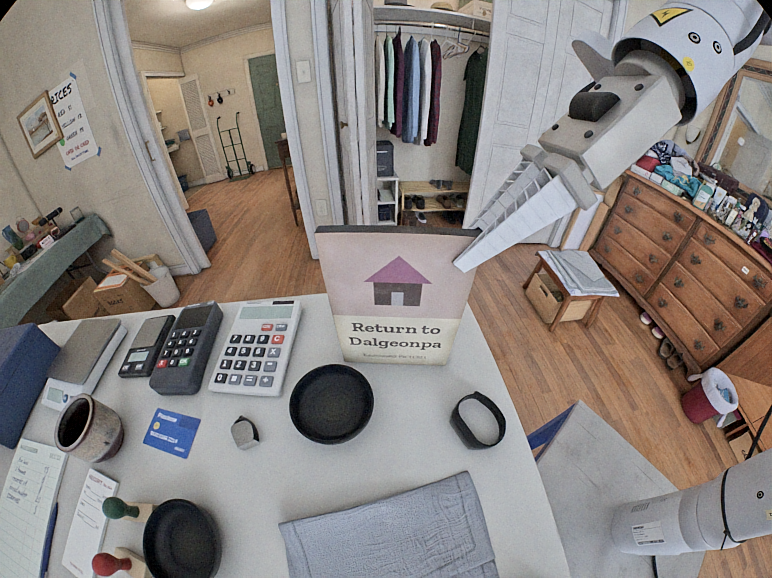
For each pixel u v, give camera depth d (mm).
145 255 1486
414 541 168
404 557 158
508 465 217
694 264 869
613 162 102
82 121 690
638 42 75
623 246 1426
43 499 102
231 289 1545
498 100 1147
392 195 2039
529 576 133
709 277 781
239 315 351
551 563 137
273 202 2694
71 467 154
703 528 91
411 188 1948
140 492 167
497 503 190
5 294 472
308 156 1268
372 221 1379
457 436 244
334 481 211
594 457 322
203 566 128
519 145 1352
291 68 909
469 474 212
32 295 649
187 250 1546
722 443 584
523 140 1327
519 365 1118
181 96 2569
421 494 198
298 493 200
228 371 285
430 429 252
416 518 181
